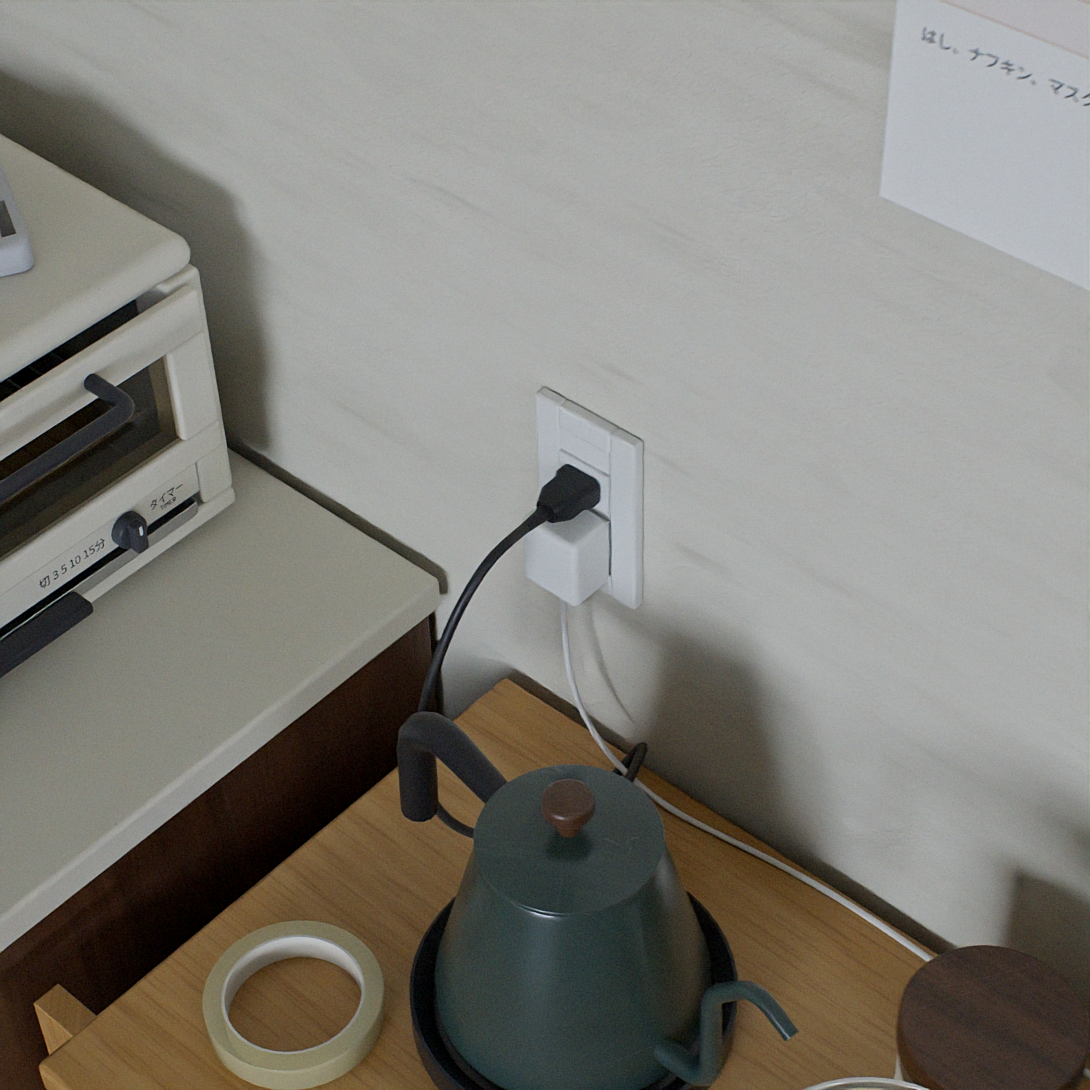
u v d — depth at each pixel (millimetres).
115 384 1270
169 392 1319
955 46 901
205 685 1328
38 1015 1267
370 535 1436
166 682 1330
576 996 1114
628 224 1100
